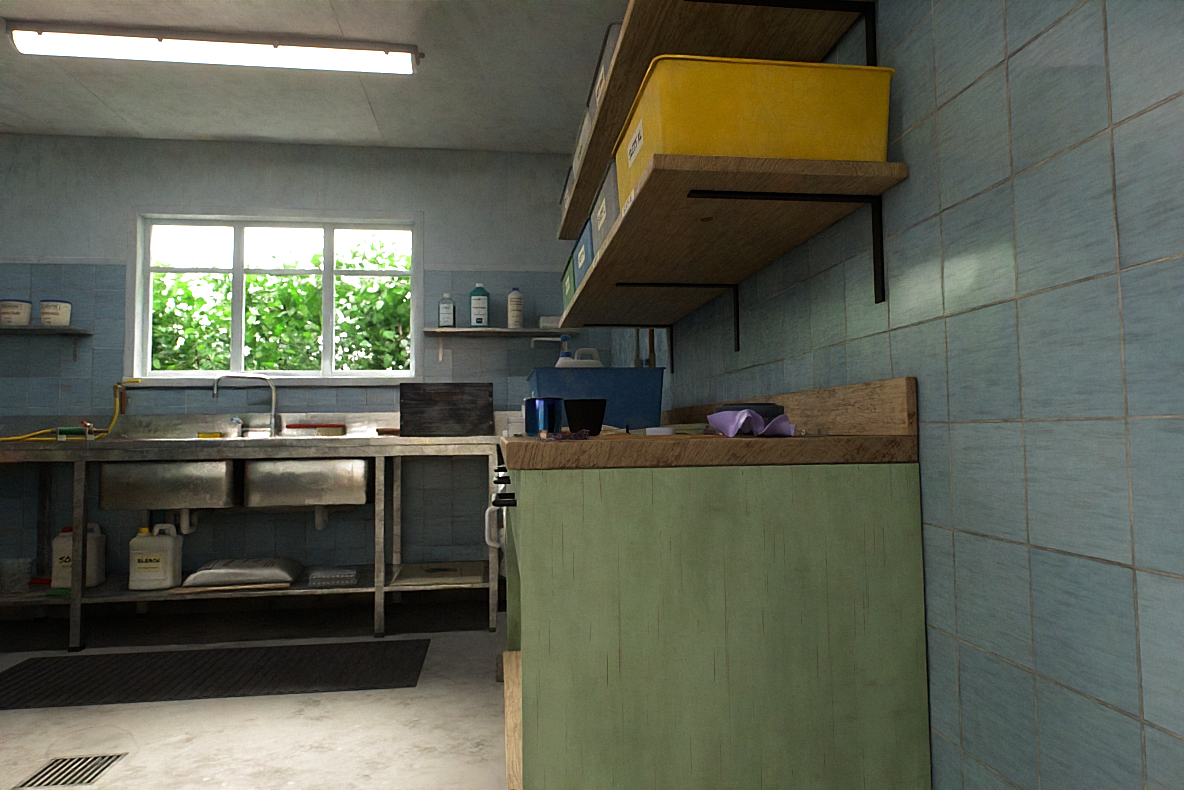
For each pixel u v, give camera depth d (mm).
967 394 1010
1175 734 702
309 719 2347
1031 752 892
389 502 3944
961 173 1021
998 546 949
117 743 2181
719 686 1059
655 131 1157
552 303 4119
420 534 3955
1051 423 858
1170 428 706
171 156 3909
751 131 1130
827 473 1098
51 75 3205
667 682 1050
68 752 2122
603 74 1683
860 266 1305
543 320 3937
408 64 2988
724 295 2084
